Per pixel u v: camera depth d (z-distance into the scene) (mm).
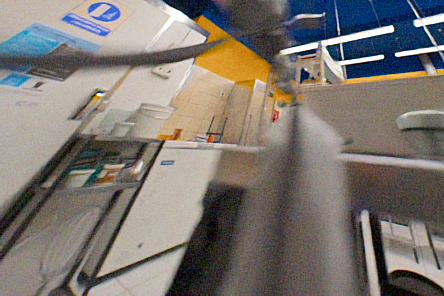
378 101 573
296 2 3565
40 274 865
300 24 272
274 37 265
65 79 1166
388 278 1026
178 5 3880
